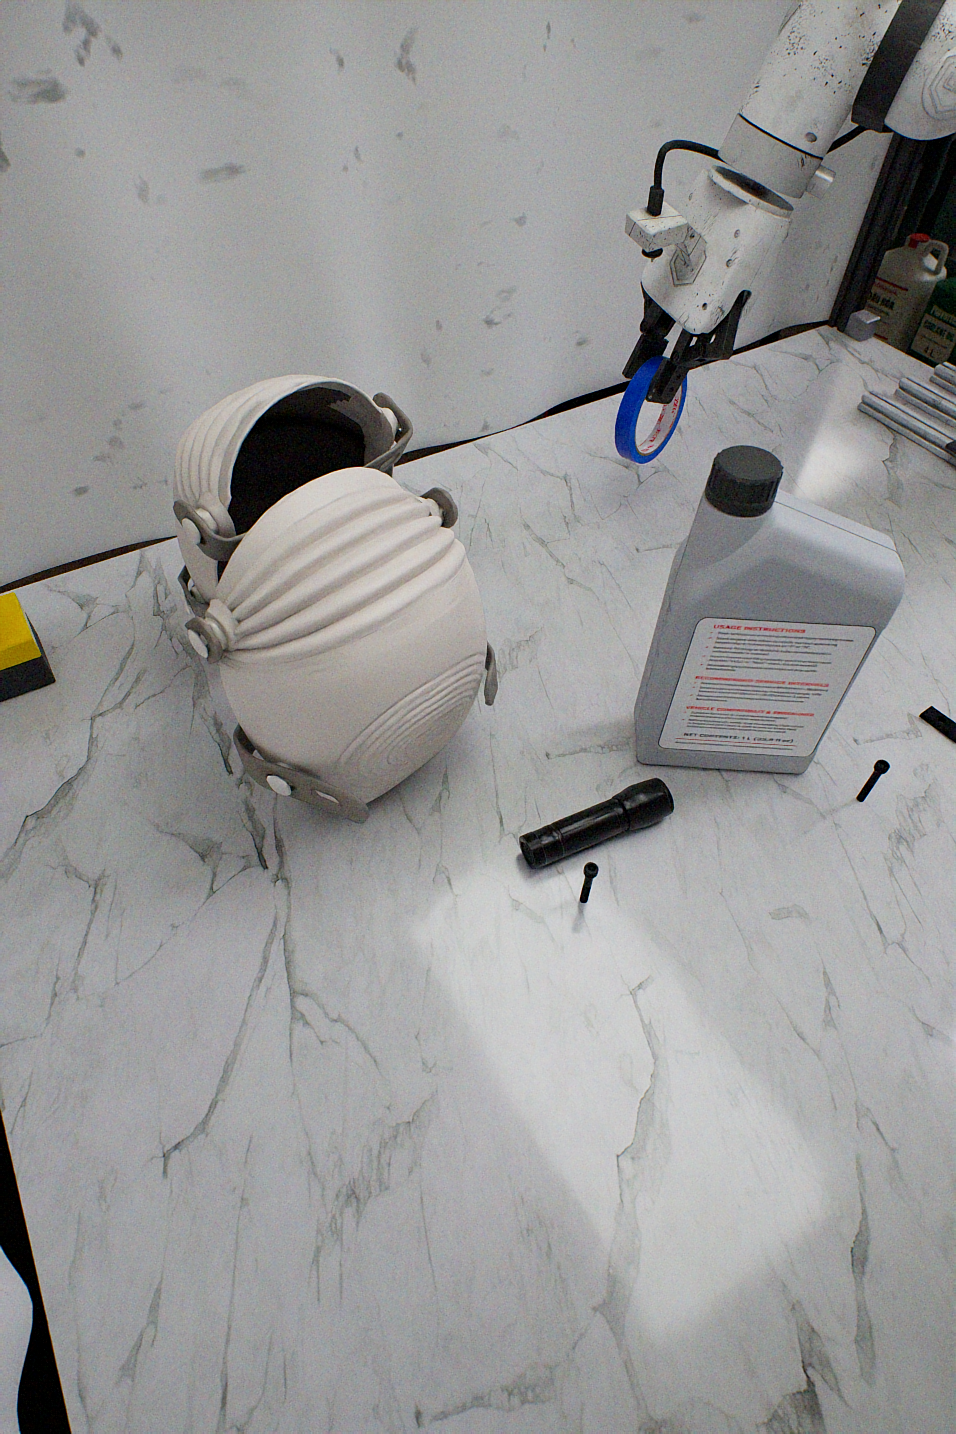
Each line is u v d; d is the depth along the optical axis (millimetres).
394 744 542
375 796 624
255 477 714
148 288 689
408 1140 494
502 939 575
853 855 621
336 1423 413
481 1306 443
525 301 888
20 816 636
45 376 699
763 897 598
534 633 769
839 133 979
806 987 556
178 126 635
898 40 571
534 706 712
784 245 1046
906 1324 441
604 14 747
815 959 569
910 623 783
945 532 871
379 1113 503
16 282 644
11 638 681
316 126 679
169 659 743
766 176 634
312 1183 479
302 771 559
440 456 952
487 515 883
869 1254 461
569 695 720
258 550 492
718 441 977
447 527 595
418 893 597
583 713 708
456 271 825
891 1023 542
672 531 868
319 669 490
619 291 961
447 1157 488
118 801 645
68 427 737
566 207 852
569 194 844
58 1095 508
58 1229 464
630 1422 415
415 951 569
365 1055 525
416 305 836
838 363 1097
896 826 638
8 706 706
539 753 680
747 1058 526
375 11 653
